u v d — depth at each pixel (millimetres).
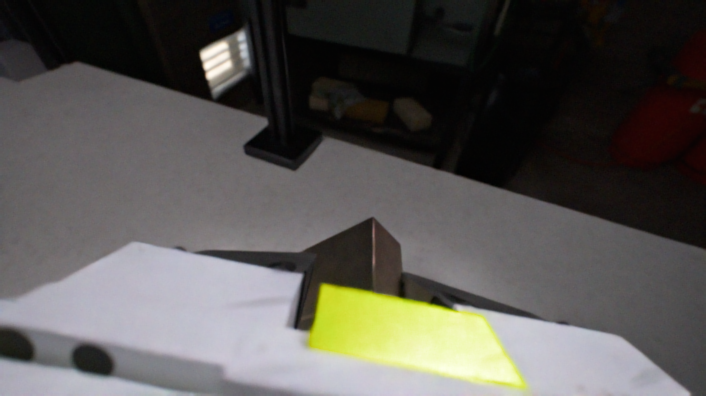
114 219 244
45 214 245
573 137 1944
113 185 271
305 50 2345
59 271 211
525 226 256
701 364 185
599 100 1846
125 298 53
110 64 1297
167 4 1333
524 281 220
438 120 1725
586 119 1940
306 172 293
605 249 243
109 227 238
